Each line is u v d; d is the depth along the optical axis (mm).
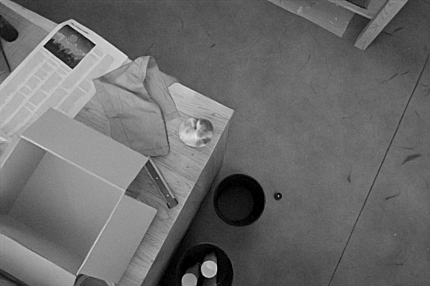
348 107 1983
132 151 915
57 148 878
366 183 1896
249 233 1849
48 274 834
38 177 1008
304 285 1794
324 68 2032
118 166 882
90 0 2136
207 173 1302
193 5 2122
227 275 1744
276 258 1822
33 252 822
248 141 1949
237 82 2020
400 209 1866
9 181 926
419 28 2077
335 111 1979
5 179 905
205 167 1121
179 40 2077
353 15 2096
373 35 1895
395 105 1983
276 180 1904
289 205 1876
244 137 1954
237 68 2037
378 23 1796
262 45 2065
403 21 2087
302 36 2074
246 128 1964
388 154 1926
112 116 1034
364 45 2006
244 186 1880
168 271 1814
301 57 2047
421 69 2025
